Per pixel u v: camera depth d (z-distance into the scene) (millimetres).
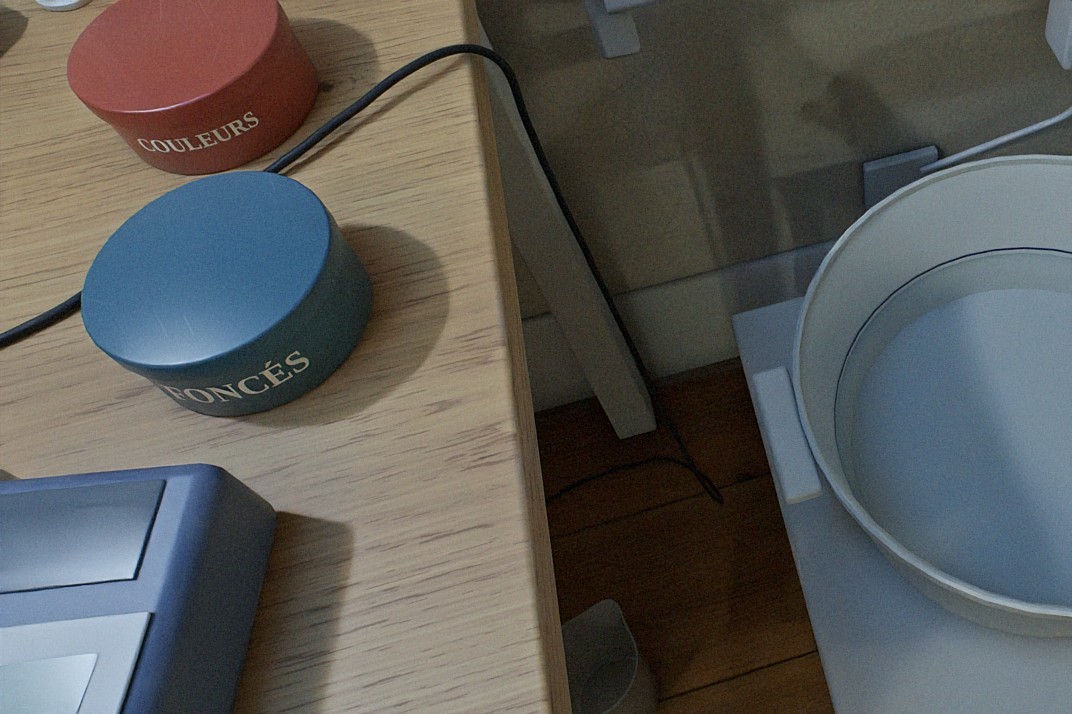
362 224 435
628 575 1122
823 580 721
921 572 574
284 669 333
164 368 351
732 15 861
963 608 653
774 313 847
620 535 1148
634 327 1156
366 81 482
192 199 390
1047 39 925
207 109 426
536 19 810
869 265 735
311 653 336
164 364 350
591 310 991
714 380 1253
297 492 368
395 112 470
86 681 288
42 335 409
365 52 493
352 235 432
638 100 907
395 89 479
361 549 355
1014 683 679
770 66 919
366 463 373
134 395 392
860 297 742
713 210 1056
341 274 386
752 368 818
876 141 1042
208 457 377
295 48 462
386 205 440
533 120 891
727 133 971
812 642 1075
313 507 364
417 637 338
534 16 807
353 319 395
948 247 780
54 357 403
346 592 347
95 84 427
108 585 305
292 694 329
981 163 734
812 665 1062
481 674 330
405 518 361
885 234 731
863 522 587
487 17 796
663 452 1202
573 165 948
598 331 1023
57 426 386
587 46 844
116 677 288
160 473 325
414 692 328
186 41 439
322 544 357
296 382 382
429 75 483
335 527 360
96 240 435
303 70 466
